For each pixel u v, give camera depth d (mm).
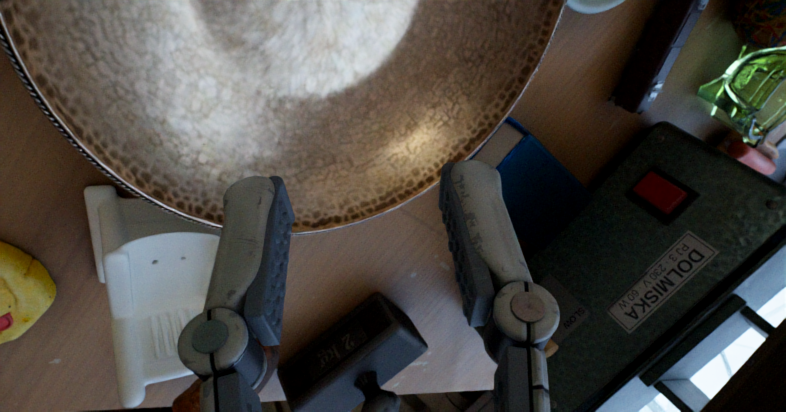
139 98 167
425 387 538
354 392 362
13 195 185
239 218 97
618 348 360
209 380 76
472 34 228
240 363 80
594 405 368
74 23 140
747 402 322
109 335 254
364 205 236
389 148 242
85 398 275
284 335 335
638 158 390
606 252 385
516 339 80
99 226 204
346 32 210
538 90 304
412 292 387
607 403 373
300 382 342
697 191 355
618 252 379
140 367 184
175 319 204
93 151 149
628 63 335
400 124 242
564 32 282
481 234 93
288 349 349
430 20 224
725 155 353
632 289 365
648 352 549
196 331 80
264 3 185
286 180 220
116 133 159
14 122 169
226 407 73
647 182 373
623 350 357
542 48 221
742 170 341
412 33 226
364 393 347
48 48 134
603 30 299
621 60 329
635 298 362
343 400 361
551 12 213
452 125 243
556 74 303
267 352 272
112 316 192
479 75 236
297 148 223
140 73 166
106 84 155
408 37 226
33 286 200
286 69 206
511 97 234
